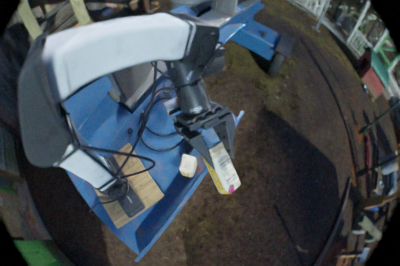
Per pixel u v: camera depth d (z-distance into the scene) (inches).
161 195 17.15
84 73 4.54
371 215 28.39
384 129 51.79
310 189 41.48
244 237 36.86
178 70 10.05
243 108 53.19
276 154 46.82
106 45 4.57
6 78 24.32
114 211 15.94
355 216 32.36
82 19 19.99
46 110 3.27
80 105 22.33
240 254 34.49
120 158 18.70
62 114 6.13
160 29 5.87
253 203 41.07
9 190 24.53
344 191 39.11
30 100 2.45
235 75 58.91
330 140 48.58
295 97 56.01
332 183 41.34
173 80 10.64
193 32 7.00
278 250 33.76
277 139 48.85
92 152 8.85
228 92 55.61
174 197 17.46
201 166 18.97
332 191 40.02
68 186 40.33
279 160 46.01
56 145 4.43
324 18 119.79
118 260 31.85
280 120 51.65
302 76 61.45
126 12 77.27
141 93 22.04
